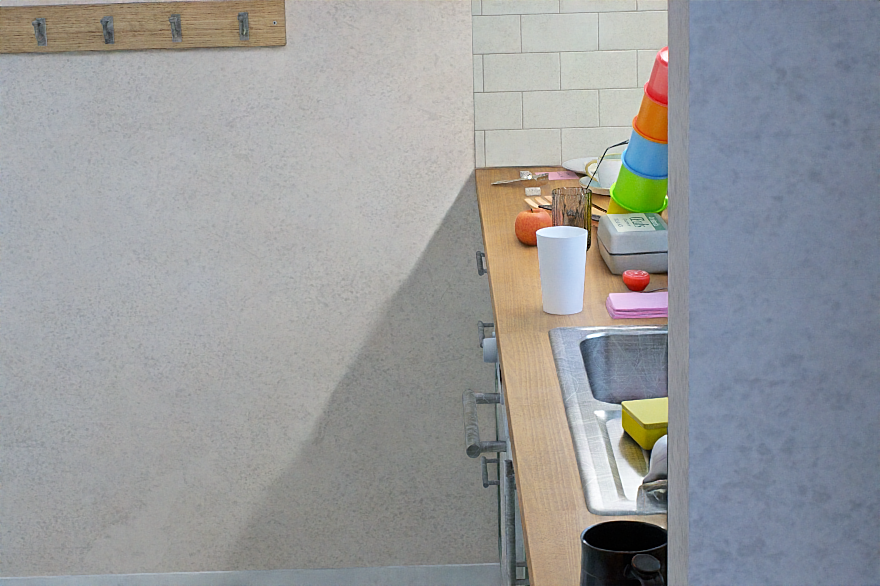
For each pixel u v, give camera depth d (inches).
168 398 174.95
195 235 171.73
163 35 167.09
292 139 169.96
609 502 95.68
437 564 178.65
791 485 32.93
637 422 103.56
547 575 87.84
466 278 172.82
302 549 178.20
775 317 32.29
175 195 170.94
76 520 177.38
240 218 171.44
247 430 175.68
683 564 33.91
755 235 31.98
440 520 177.72
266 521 177.58
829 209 31.90
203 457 176.19
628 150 140.08
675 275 33.88
